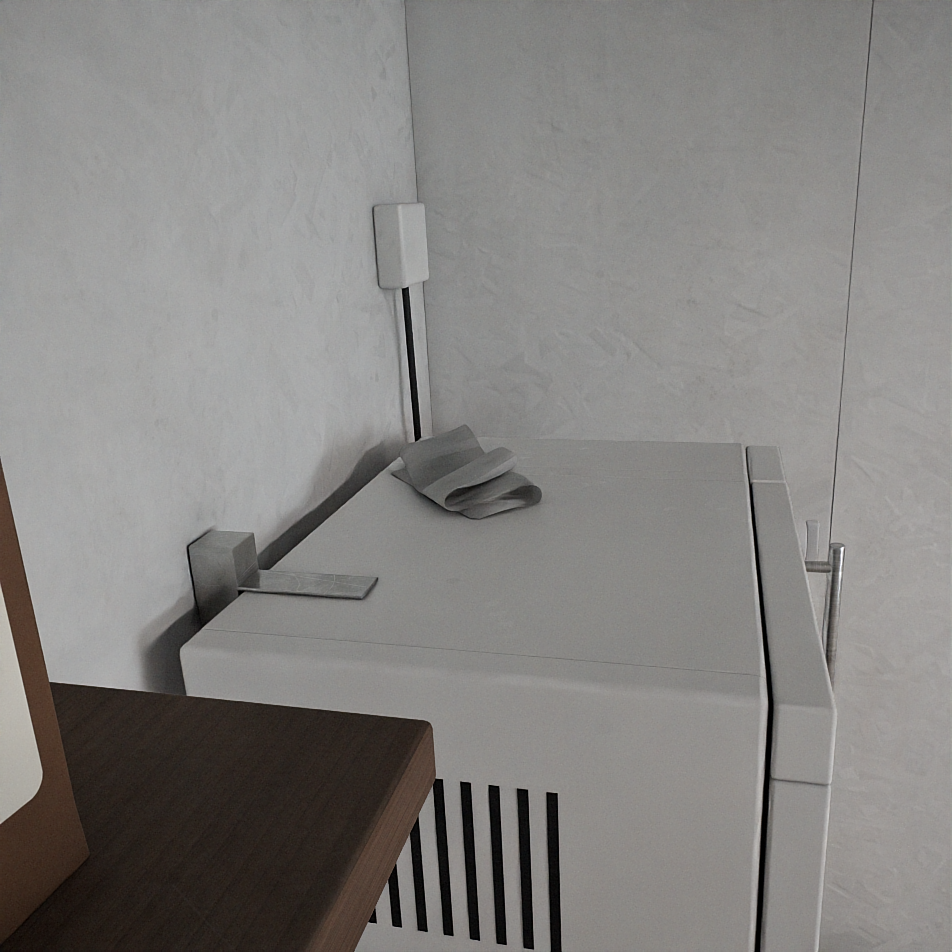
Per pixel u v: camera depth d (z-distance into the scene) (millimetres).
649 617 525
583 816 483
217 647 514
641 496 725
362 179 854
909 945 1148
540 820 490
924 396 943
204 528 607
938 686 1035
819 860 456
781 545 622
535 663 480
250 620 545
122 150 512
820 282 934
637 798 471
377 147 889
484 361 1049
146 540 545
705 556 605
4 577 193
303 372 745
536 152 963
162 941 197
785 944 476
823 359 956
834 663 752
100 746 268
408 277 900
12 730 198
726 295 960
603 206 963
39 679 204
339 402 819
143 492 540
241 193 640
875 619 1029
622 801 474
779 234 929
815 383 966
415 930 537
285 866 217
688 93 910
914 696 1046
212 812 237
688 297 971
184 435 580
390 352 943
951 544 983
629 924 497
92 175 488
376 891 230
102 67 494
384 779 247
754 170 917
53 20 457
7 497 193
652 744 459
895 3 844
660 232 957
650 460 816
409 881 527
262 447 681
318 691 501
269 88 675
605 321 1000
